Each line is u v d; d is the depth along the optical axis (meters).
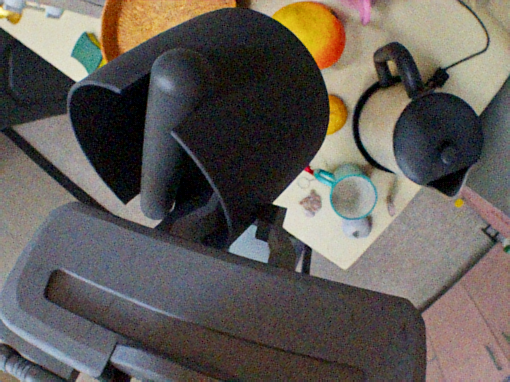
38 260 0.115
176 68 0.108
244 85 0.138
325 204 0.595
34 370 0.093
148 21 0.525
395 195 0.561
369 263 1.612
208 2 0.495
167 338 0.106
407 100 0.325
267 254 1.342
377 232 0.594
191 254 0.131
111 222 0.136
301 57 0.166
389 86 0.439
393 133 0.325
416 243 1.519
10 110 1.024
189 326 0.111
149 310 0.113
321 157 0.565
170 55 0.110
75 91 0.137
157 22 0.523
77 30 0.562
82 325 0.100
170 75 0.108
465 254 1.482
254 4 0.488
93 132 0.189
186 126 0.119
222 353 0.105
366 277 1.646
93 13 0.501
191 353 0.103
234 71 0.137
